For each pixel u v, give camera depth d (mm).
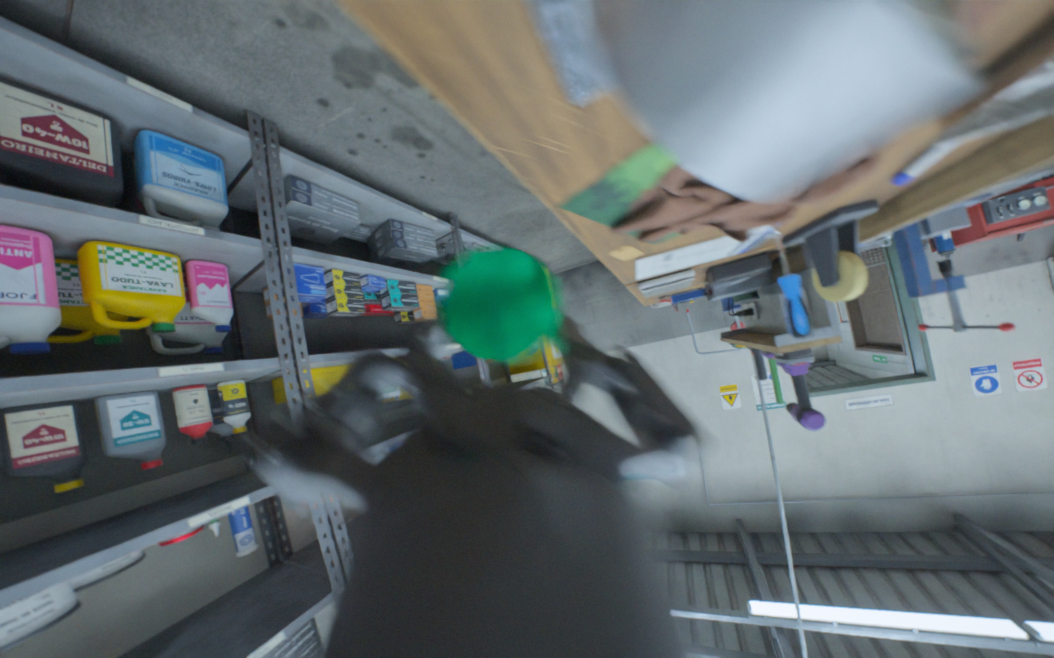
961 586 2022
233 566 898
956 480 2323
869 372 4013
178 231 659
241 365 731
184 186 767
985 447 2234
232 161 894
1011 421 2158
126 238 629
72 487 575
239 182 987
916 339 2426
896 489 2507
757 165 83
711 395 3154
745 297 1098
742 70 62
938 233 676
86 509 671
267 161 880
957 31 67
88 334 667
